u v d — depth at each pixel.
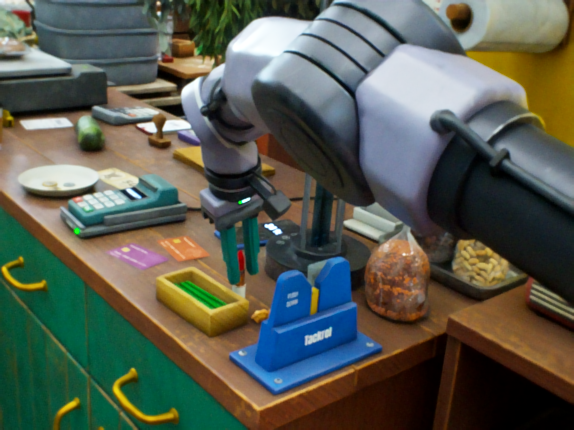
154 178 1.266
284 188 1.461
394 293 0.969
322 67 0.417
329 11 0.443
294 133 0.440
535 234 0.350
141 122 1.860
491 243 0.378
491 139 0.370
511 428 1.051
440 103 0.380
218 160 0.833
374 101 0.398
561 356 0.811
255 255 0.966
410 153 0.382
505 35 0.964
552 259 0.346
